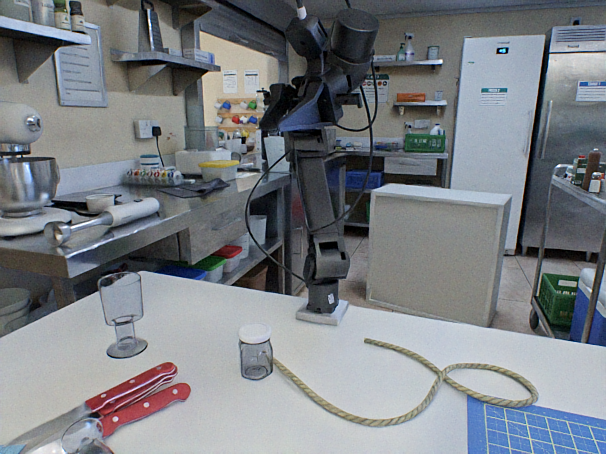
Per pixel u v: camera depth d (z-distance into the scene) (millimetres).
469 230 2257
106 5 1739
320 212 796
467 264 2304
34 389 592
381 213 2532
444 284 2406
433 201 2316
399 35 4015
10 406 555
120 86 1862
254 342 589
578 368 642
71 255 915
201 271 1593
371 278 2675
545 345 709
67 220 1160
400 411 550
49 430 479
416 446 490
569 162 3243
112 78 1811
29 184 1046
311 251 775
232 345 713
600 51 3011
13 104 1017
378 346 710
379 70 4158
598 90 3058
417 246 2448
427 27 3918
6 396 575
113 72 1814
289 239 2399
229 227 1654
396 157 3756
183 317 813
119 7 1810
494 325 2411
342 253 778
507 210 2293
